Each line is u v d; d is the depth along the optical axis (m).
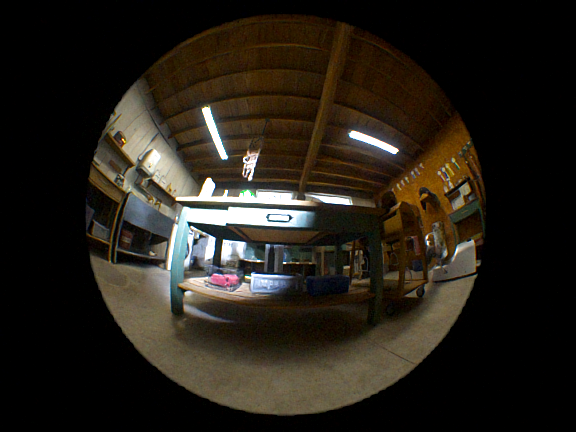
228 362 0.209
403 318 0.356
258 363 0.242
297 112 1.561
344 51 0.373
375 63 0.458
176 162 1.963
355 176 2.754
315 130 1.547
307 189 3.442
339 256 1.190
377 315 0.471
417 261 1.458
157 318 0.258
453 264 0.364
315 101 1.225
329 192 3.457
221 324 0.508
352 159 2.400
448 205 0.905
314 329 0.557
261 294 0.714
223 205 0.705
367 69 0.611
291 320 0.708
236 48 0.431
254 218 0.664
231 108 1.425
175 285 0.480
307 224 0.669
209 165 2.647
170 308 0.432
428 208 1.443
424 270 0.532
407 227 0.673
